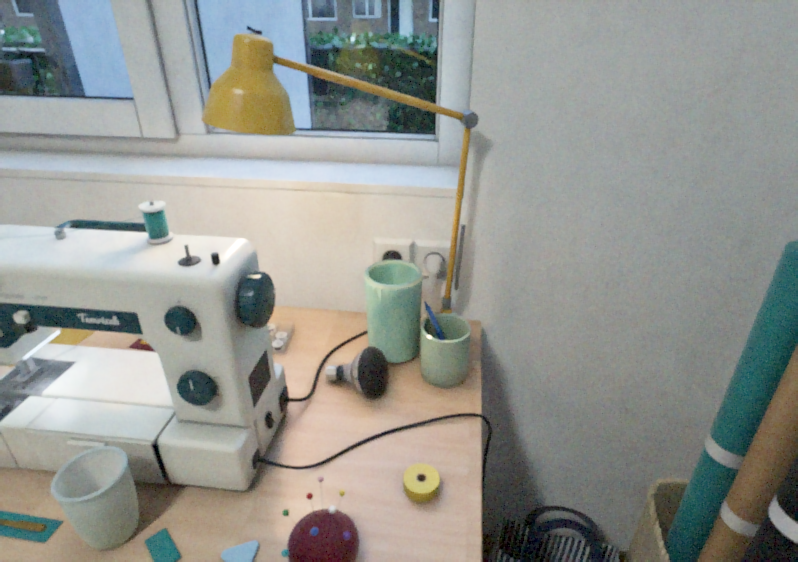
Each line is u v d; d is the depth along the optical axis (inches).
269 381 27.13
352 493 25.47
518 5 29.30
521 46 30.31
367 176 37.17
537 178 34.05
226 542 23.08
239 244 23.67
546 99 31.58
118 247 23.16
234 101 24.89
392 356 34.13
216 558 22.41
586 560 44.81
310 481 26.08
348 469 26.79
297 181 36.30
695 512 37.21
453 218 33.88
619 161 32.83
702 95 30.37
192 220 38.89
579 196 34.28
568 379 41.71
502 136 33.01
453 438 28.78
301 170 38.42
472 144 33.50
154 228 23.12
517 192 34.69
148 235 23.42
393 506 24.83
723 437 33.80
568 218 35.12
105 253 22.60
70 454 25.09
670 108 30.93
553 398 42.85
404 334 33.42
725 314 37.12
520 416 44.25
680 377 40.25
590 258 36.34
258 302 22.38
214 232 39.16
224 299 21.42
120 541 22.68
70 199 39.32
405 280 35.07
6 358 24.45
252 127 25.22
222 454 23.92
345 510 24.60
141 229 25.55
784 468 29.30
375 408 30.87
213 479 24.90
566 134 32.44
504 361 41.63
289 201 37.12
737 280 35.74
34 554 22.58
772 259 34.69
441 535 23.49
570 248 36.17
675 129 31.47
